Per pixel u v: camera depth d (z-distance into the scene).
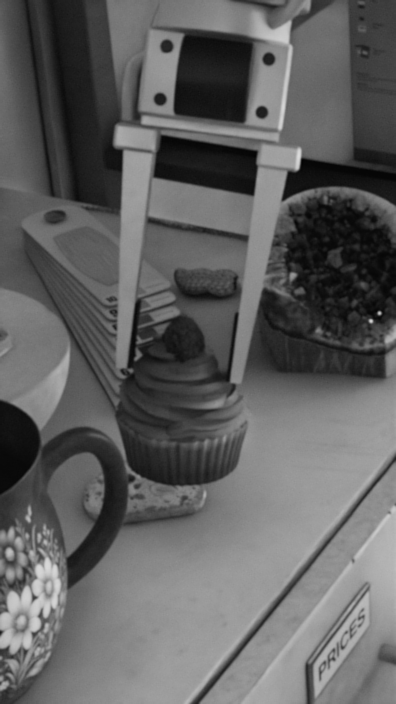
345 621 0.765
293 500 0.804
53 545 0.660
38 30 1.184
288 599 0.742
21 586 0.642
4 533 0.633
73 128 1.224
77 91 1.204
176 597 0.746
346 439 0.848
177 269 0.994
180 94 0.702
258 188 0.732
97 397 0.904
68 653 0.718
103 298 0.961
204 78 0.699
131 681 0.698
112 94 1.216
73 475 0.839
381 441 0.843
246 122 0.716
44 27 1.187
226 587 0.749
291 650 0.720
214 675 0.700
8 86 1.183
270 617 0.732
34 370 0.801
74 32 1.177
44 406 0.802
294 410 0.876
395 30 1.082
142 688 0.694
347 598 0.767
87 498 0.811
